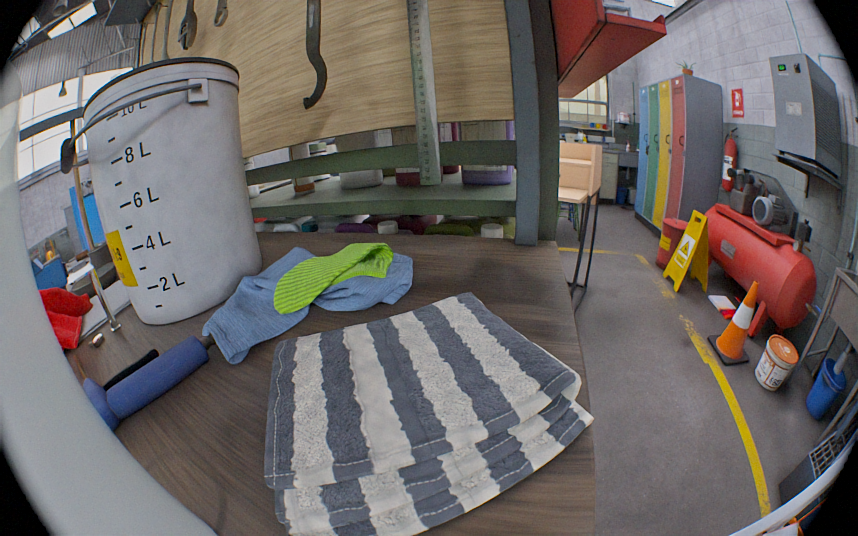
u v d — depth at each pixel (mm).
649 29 101
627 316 1498
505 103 304
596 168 1347
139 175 172
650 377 1036
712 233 1529
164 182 194
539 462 104
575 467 103
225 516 77
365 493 94
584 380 154
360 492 94
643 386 1002
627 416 889
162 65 148
